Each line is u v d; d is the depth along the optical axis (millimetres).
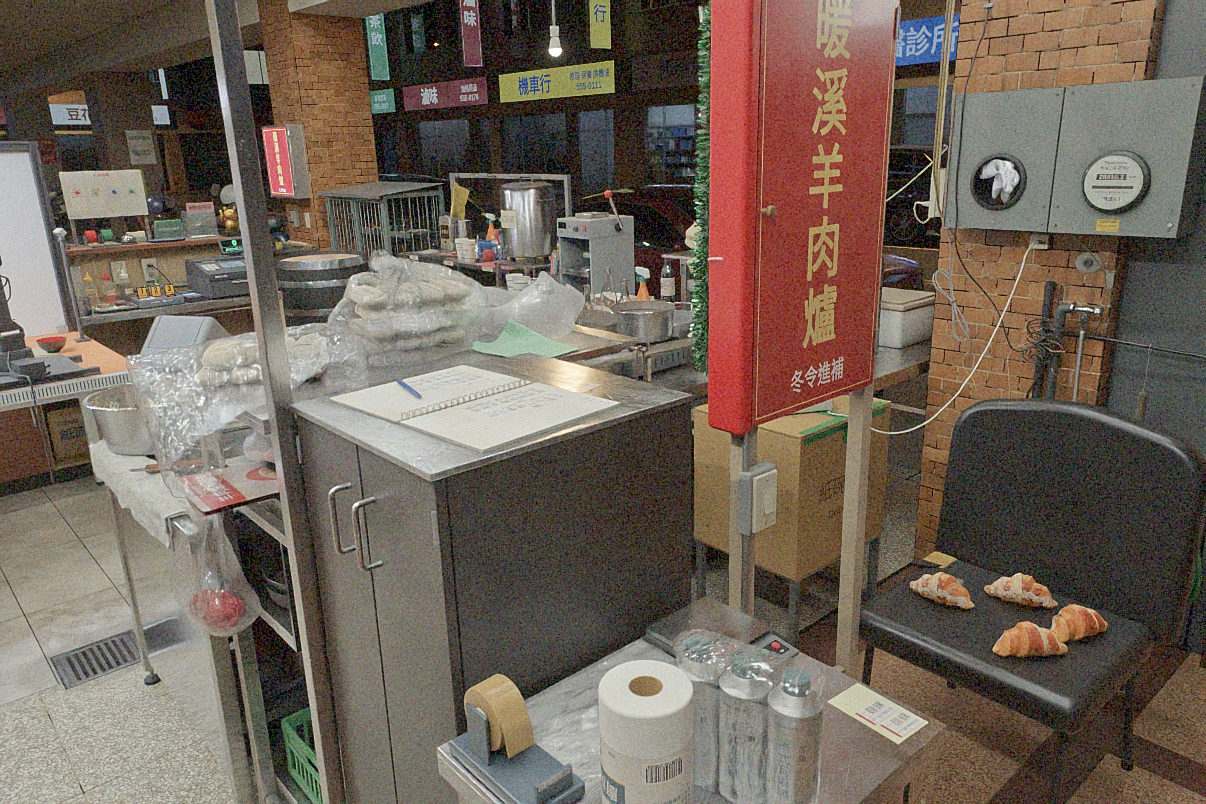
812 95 1634
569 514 1371
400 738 1478
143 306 4628
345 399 1523
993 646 2053
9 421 4303
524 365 1740
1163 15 2525
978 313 3039
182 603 2226
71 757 2491
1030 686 1915
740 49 1496
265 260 1453
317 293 5632
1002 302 2969
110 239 4917
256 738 2103
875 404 2806
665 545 1544
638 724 972
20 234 4123
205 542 1980
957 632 2113
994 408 2378
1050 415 2269
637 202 8329
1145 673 2720
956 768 2336
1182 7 2484
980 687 1990
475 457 1235
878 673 2748
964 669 2014
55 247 4198
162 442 2436
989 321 3016
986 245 2970
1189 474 2053
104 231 4892
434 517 1201
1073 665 1975
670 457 1506
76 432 4587
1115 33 2564
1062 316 2774
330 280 5646
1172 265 2629
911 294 3540
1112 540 2187
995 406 2378
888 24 1749
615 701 995
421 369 1854
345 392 1585
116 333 5057
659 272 8019
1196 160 2418
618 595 1486
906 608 2224
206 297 4940
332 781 1744
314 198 6922
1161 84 2387
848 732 1274
